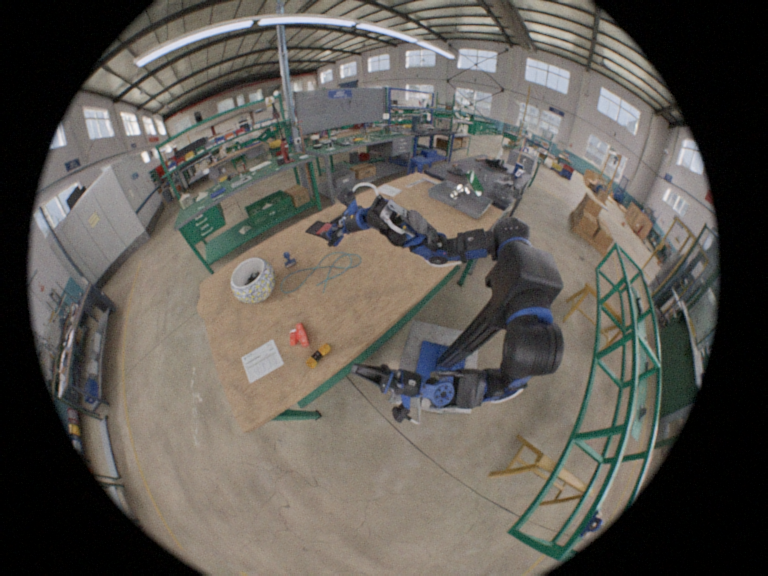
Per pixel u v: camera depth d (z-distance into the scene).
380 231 0.480
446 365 0.772
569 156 7.662
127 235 2.213
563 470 0.311
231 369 0.515
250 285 0.604
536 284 0.272
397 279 0.770
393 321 0.654
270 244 0.939
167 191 4.195
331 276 0.787
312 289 0.746
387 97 2.758
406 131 3.071
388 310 0.680
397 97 15.709
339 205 1.157
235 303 0.699
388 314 0.669
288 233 0.992
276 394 0.480
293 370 0.537
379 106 2.702
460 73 9.817
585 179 6.393
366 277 0.780
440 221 1.028
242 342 0.588
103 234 1.484
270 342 0.595
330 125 2.437
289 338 0.610
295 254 0.880
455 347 0.654
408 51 10.941
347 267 0.808
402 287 0.744
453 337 0.972
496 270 0.391
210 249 2.012
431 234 0.490
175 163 1.169
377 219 0.430
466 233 0.490
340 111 2.366
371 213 0.423
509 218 0.425
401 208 0.428
